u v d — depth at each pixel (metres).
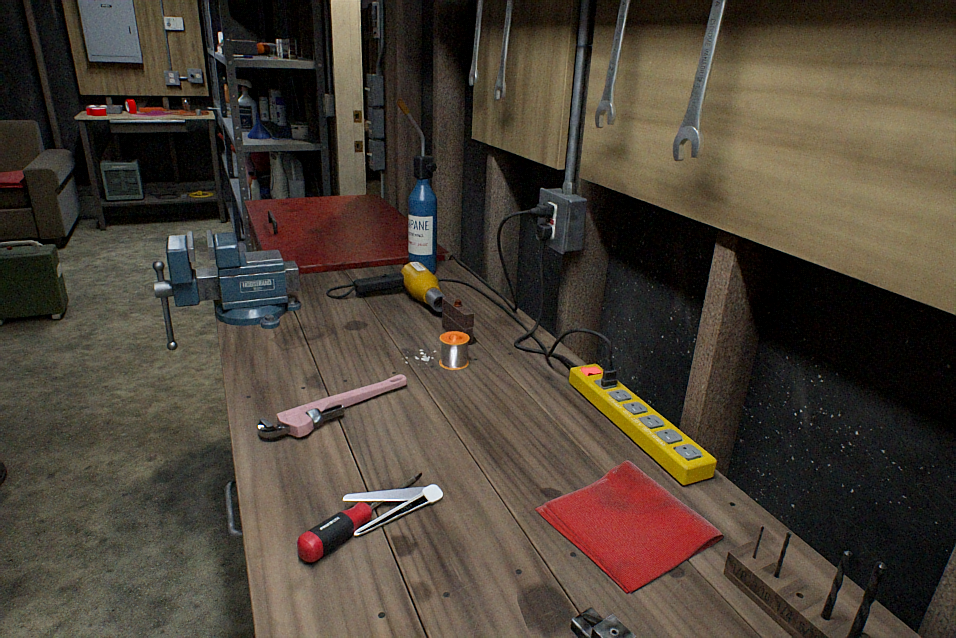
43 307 3.351
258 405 1.036
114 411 2.605
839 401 0.853
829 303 0.850
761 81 0.778
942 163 0.601
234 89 3.032
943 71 0.590
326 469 0.890
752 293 0.923
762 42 0.770
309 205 2.262
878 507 0.820
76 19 4.674
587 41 1.118
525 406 1.067
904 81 0.623
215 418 2.588
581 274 1.294
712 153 0.867
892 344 0.777
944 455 0.735
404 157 2.297
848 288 0.821
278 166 3.364
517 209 1.638
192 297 1.285
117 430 2.483
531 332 1.317
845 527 0.869
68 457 2.315
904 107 0.626
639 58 0.982
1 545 1.911
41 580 1.797
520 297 1.712
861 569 0.855
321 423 0.976
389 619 0.663
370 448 0.940
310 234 1.930
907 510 0.785
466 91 1.868
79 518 2.030
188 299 1.283
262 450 0.924
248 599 1.765
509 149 1.428
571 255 1.271
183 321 3.442
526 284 1.668
